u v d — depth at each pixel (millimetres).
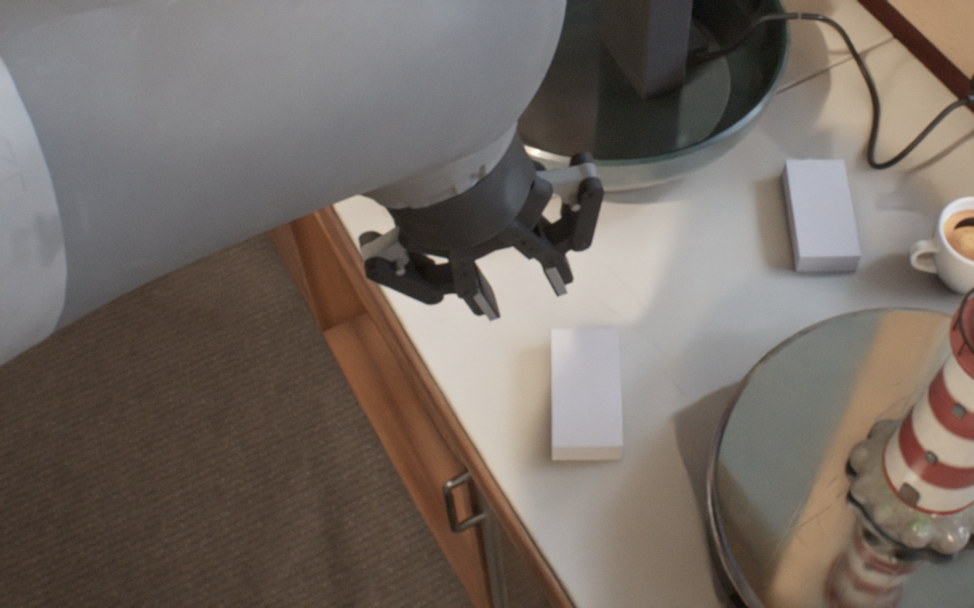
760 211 971
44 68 303
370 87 371
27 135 296
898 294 919
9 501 1605
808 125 1031
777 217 967
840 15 1120
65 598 1516
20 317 309
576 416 827
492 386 865
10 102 294
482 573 1253
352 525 1605
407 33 378
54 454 1657
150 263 350
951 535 708
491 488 812
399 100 381
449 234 580
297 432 1697
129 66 320
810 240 927
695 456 830
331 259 1594
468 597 1542
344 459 1671
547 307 910
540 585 790
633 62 1003
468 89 406
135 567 1551
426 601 1537
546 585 770
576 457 824
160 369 1757
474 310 702
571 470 822
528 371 873
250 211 364
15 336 313
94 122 313
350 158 378
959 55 1038
